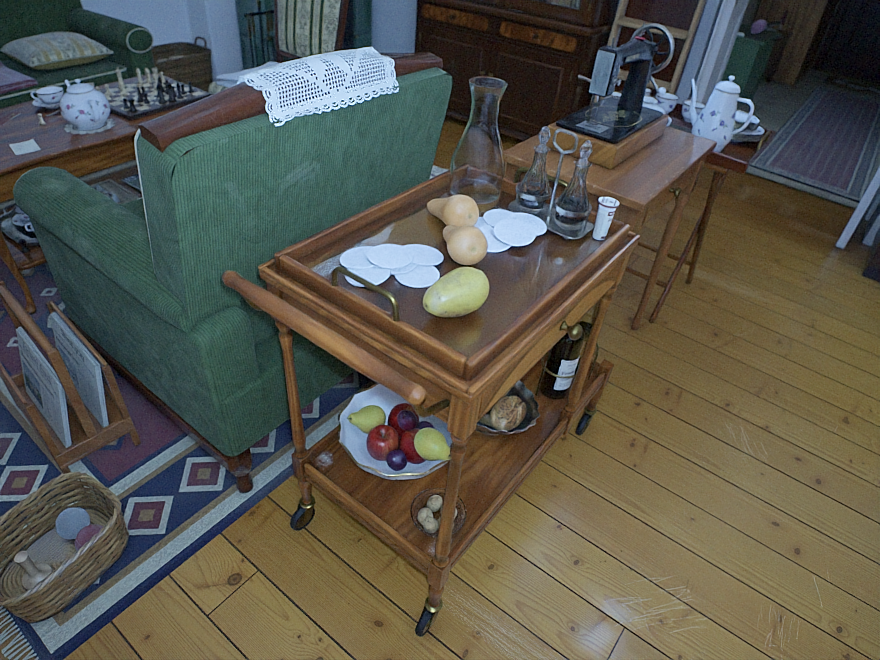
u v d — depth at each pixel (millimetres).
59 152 1741
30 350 1403
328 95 1051
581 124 1465
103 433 1426
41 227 1415
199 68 3473
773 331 2163
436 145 1443
